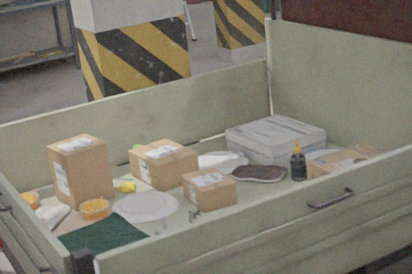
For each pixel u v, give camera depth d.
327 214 2.030
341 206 2.050
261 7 7.277
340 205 2.047
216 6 7.250
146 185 2.933
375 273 2.305
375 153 2.702
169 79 3.319
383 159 2.102
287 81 3.344
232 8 7.108
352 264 2.180
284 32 3.260
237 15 7.157
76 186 2.730
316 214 2.008
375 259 2.229
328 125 3.145
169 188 2.853
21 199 2.111
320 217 2.019
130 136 3.176
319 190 2.002
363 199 2.089
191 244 1.826
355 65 2.871
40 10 8.093
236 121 3.441
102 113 3.081
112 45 3.136
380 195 2.122
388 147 2.819
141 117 3.181
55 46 8.287
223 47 7.345
